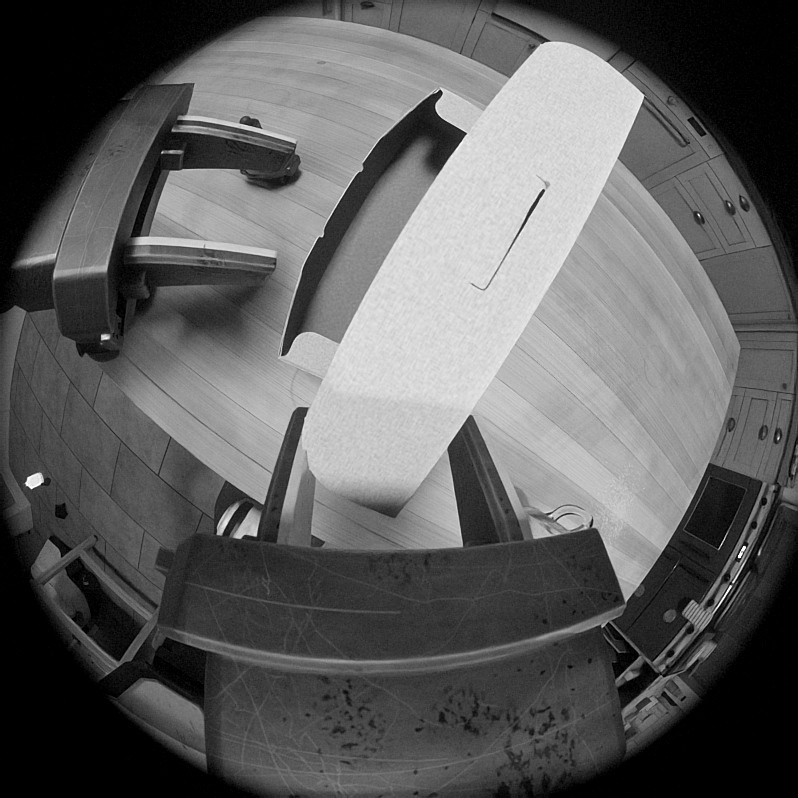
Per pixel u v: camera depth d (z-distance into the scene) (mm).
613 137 52
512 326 77
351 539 333
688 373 374
